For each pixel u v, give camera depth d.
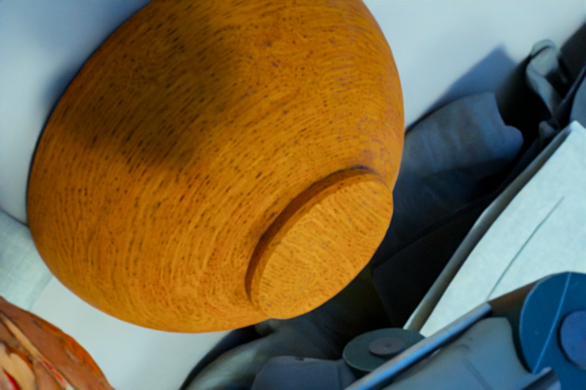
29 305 0.278
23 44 0.221
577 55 0.414
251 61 0.232
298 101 0.236
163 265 0.242
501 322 0.113
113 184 0.233
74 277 0.256
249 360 0.363
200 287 0.248
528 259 0.332
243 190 0.234
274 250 0.240
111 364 0.329
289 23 0.239
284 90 0.235
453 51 0.346
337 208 0.248
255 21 0.235
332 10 0.250
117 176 0.232
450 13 0.329
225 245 0.240
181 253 0.240
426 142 0.355
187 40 0.230
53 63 0.230
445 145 0.357
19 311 0.174
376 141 0.257
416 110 0.355
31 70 0.227
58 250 0.251
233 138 0.231
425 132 0.356
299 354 0.370
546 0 0.367
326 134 0.242
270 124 0.233
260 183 0.235
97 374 0.177
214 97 0.229
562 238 0.335
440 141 0.356
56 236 0.247
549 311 0.112
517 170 0.381
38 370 0.158
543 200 0.328
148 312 0.259
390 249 0.353
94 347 0.316
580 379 0.111
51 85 0.234
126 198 0.233
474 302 0.327
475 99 0.362
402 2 0.307
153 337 0.336
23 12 0.216
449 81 0.357
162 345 0.343
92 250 0.244
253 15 0.236
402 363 0.112
